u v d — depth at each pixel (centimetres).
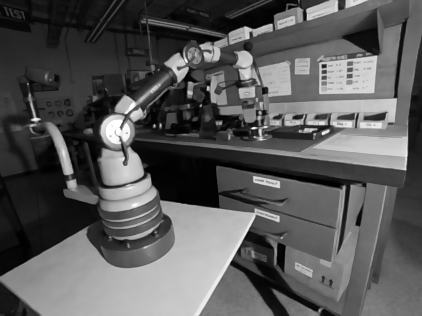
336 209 47.1
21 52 418.1
